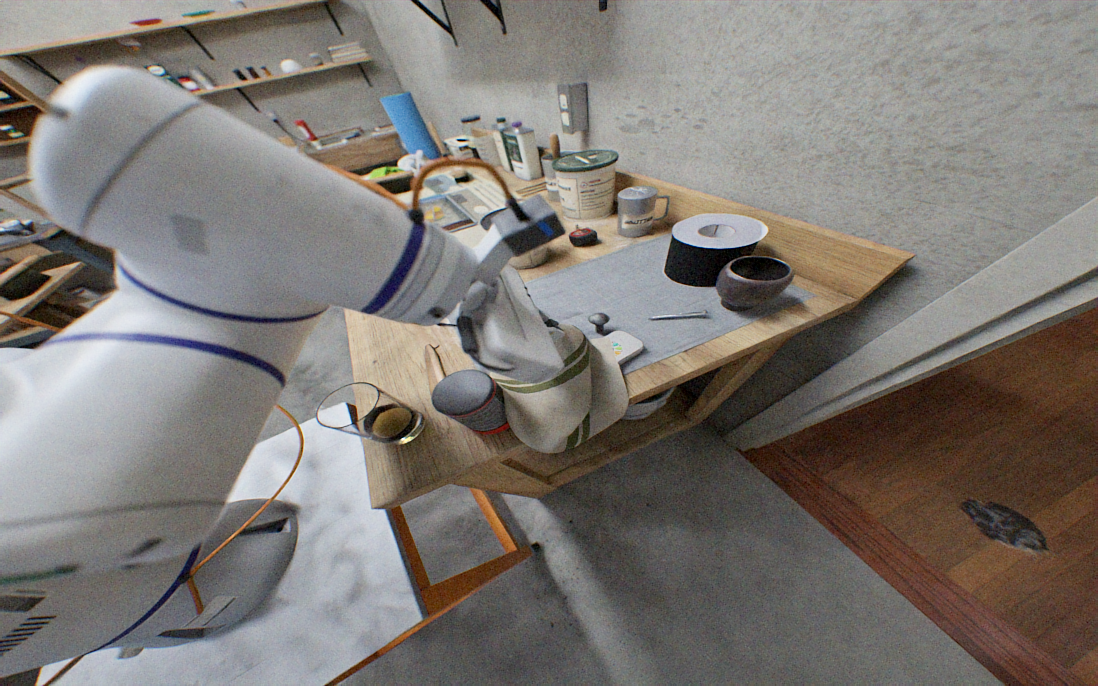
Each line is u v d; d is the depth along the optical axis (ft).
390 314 0.681
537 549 2.993
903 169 1.166
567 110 2.408
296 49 6.427
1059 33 0.793
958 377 3.742
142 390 0.453
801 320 1.430
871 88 1.117
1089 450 3.035
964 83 0.951
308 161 0.507
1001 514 2.795
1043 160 0.914
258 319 0.611
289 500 1.559
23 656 0.797
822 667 2.330
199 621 1.123
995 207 1.036
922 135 1.080
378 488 1.160
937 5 0.914
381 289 0.605
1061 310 1.043
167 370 0.488
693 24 1.478
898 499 2.985
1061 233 0.934
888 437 3.387
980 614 2.391
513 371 0.769
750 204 1.752
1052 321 1.164
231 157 0.417
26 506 0.333
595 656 2.545
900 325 1.432
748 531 2.982
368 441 1.313
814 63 1.205
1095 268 0.922
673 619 2.631
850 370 1.773
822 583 2.652
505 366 0.712
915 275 1.316
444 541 3.311
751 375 2.606
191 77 6.192
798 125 1.359
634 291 1.748
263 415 0.607
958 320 1.249
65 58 5.496
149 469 0.414
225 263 0.483
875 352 1.597
